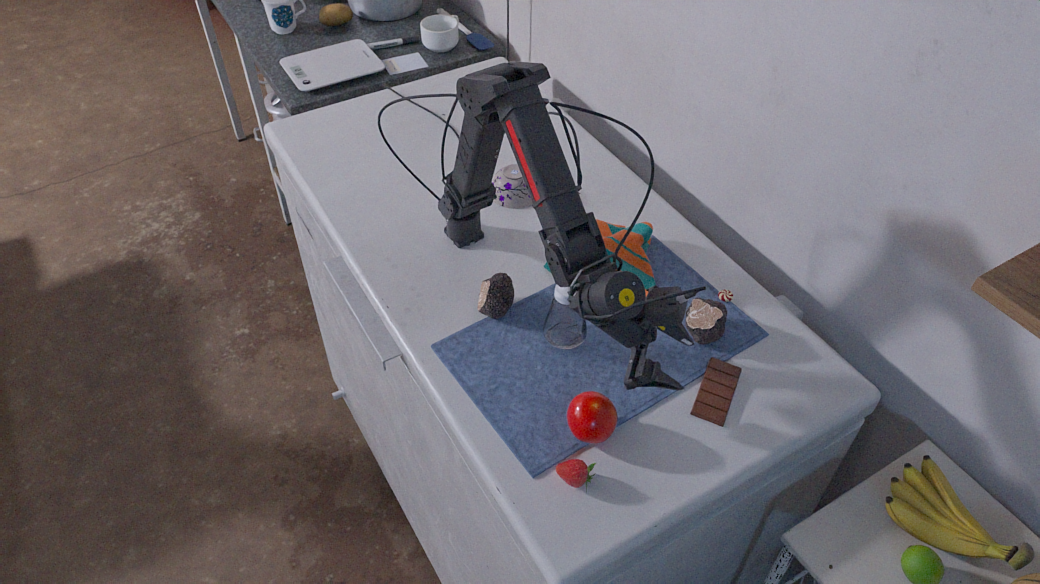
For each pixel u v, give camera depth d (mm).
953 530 1051
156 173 2985
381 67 1898
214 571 1888
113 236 2729
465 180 1224
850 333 1334
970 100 997
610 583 1030
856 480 1461
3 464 2085
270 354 2366
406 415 1421
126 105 3312
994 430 1149
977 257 1070
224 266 2632
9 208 2826
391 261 1342
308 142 1585
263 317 2472
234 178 2972
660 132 1600
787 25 1211
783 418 1124
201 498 2024
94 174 2974
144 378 2295
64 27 3781
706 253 1369
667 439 1095
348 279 1334
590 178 1516
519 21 1946
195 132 3181
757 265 1484
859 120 1157
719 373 1166
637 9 1520
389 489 2051
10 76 3458
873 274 1242
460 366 1176
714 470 1062
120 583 1864
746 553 1325
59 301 2507
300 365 2338
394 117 1654
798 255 1376
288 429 2177
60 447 2125
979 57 967
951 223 1086
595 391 1147
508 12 1874
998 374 1108
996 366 1106
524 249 1369
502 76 999
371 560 1913
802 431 1109
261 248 2698
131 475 2068
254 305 2508
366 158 1550
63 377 2292
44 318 2454
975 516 1107
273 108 2613
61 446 2127
